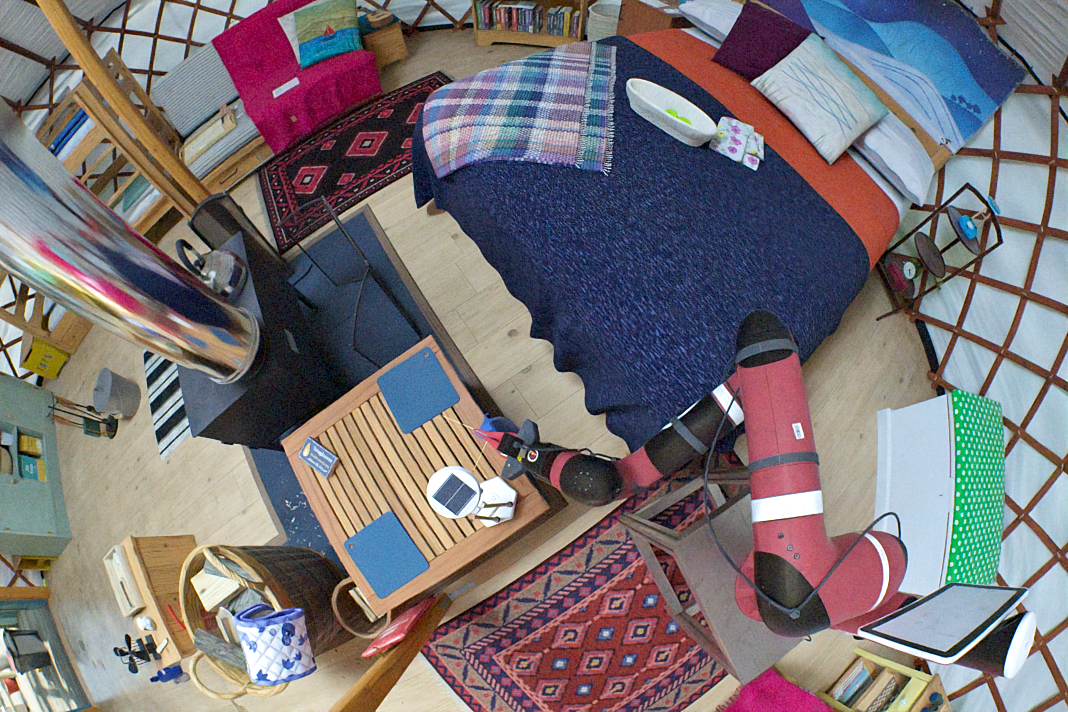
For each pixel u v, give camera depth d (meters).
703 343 0.818
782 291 0.875
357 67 1.669
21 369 0.971
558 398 1.408
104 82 0.378
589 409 1.185
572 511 1.273
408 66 2.154
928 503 0.954
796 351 0.499
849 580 0.327
